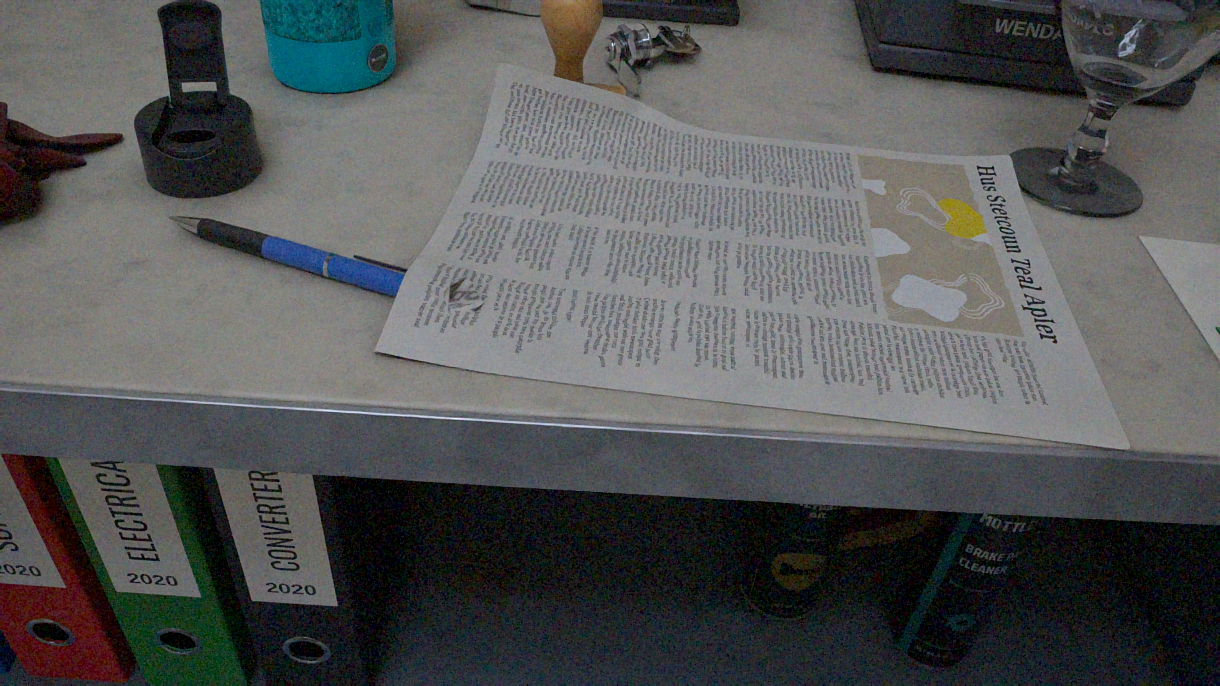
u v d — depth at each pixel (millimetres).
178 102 440
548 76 476
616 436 331
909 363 365
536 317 372
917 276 412
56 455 344
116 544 587
